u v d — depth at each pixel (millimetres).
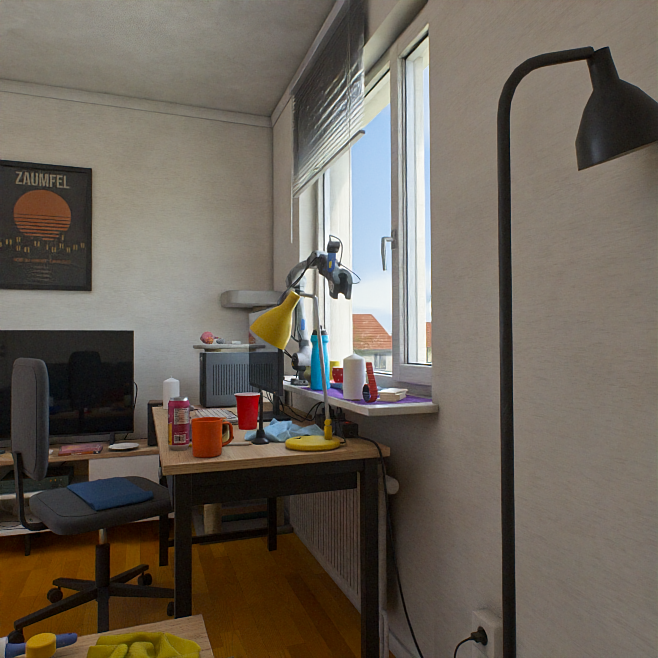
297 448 1453
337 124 2177
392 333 1929
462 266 1391
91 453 2632
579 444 1019
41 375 1683
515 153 1194
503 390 740
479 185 1321
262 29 2431
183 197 3204
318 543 2207
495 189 1262
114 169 3075
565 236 1053
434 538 1522
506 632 734
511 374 740
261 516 3004
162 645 993
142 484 2113
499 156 748
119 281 3072
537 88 1128
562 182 1061
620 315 932
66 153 2991
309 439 1500
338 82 2157
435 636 1516
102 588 1957
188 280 3204
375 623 1495
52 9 2278
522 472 1171
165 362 3150
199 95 3075
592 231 990
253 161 3354
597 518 979
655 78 869
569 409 1043
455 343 1421
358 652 1754
